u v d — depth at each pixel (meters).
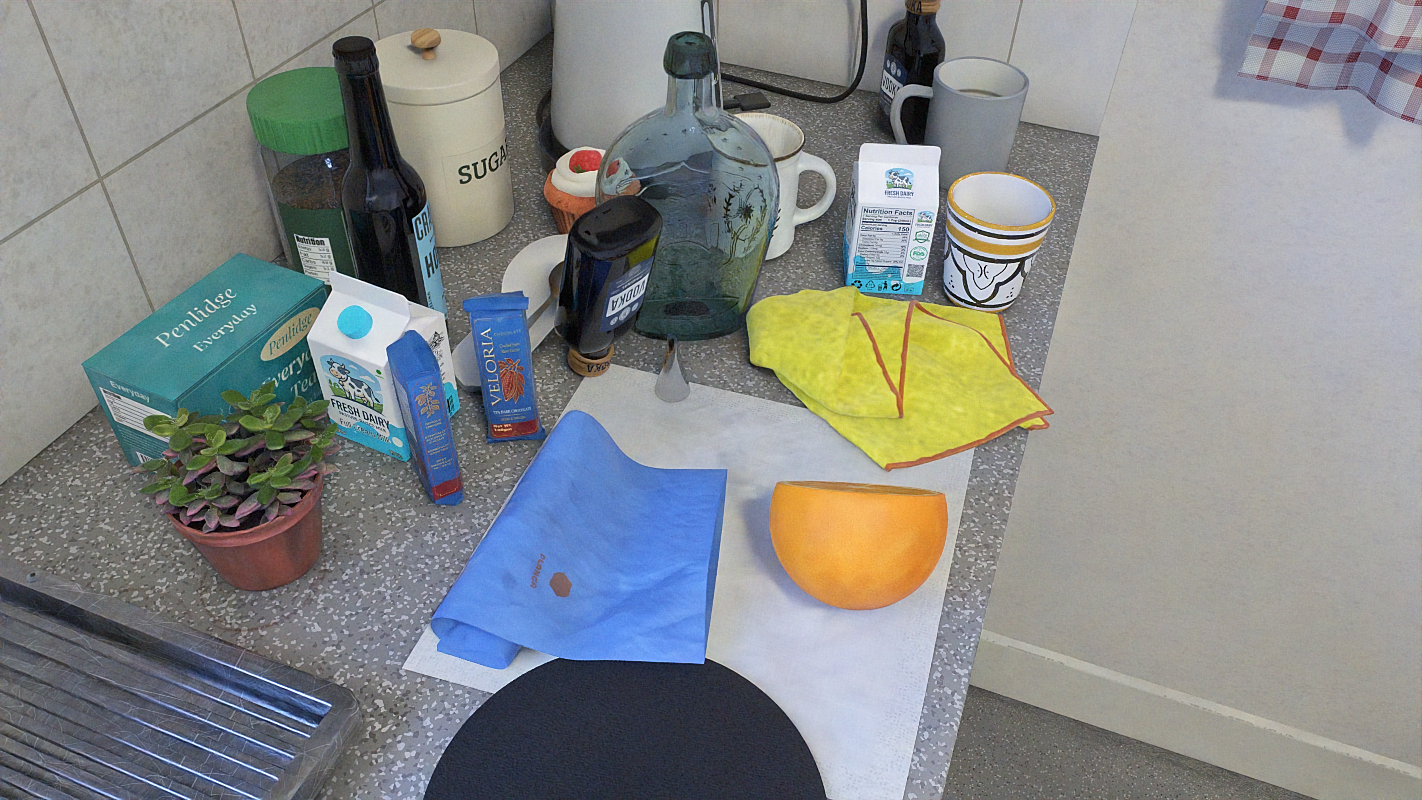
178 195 0.752
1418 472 1.164
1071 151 1.034
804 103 1.092
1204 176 1.048
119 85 0.683
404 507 0.675
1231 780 1.540
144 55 0.695
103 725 0.531
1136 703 1.533
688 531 0.649
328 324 0.666
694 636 0.590
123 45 0.678
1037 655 1.547
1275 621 1.368
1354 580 1.284
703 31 0.890
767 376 0.778
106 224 0.701
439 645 0.598
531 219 0.920
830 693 0.584
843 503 0.564
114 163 0.695
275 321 0.675
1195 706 1.493
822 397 0.732
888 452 0.711
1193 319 1.148
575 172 0.858
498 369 0.674
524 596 0.597
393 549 0.650
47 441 0.703
